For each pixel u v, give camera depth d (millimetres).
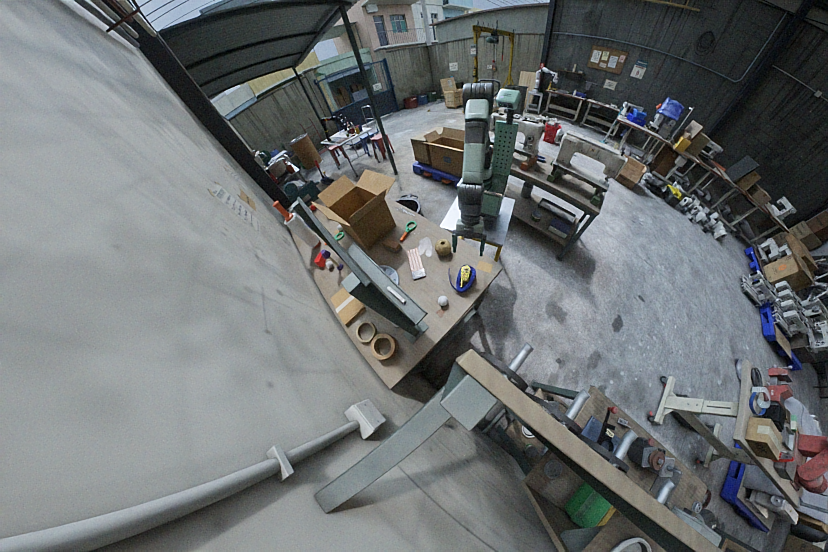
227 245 350
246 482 75
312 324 543
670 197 1501
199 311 172
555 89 2963
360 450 255
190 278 182
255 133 2942
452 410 98
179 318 132
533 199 1700
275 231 885
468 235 552
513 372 226
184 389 92
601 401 482
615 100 2166
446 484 306
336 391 367
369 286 263
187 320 143
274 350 292
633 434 135
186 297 159
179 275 161
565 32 1664
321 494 121
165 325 107
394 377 631
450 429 692
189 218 236
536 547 177
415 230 948
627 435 141
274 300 427
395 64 3976
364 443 280
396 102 5053
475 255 816
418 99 5268
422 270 815
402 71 4315
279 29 659
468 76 4323
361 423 304
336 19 847
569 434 75
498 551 150
